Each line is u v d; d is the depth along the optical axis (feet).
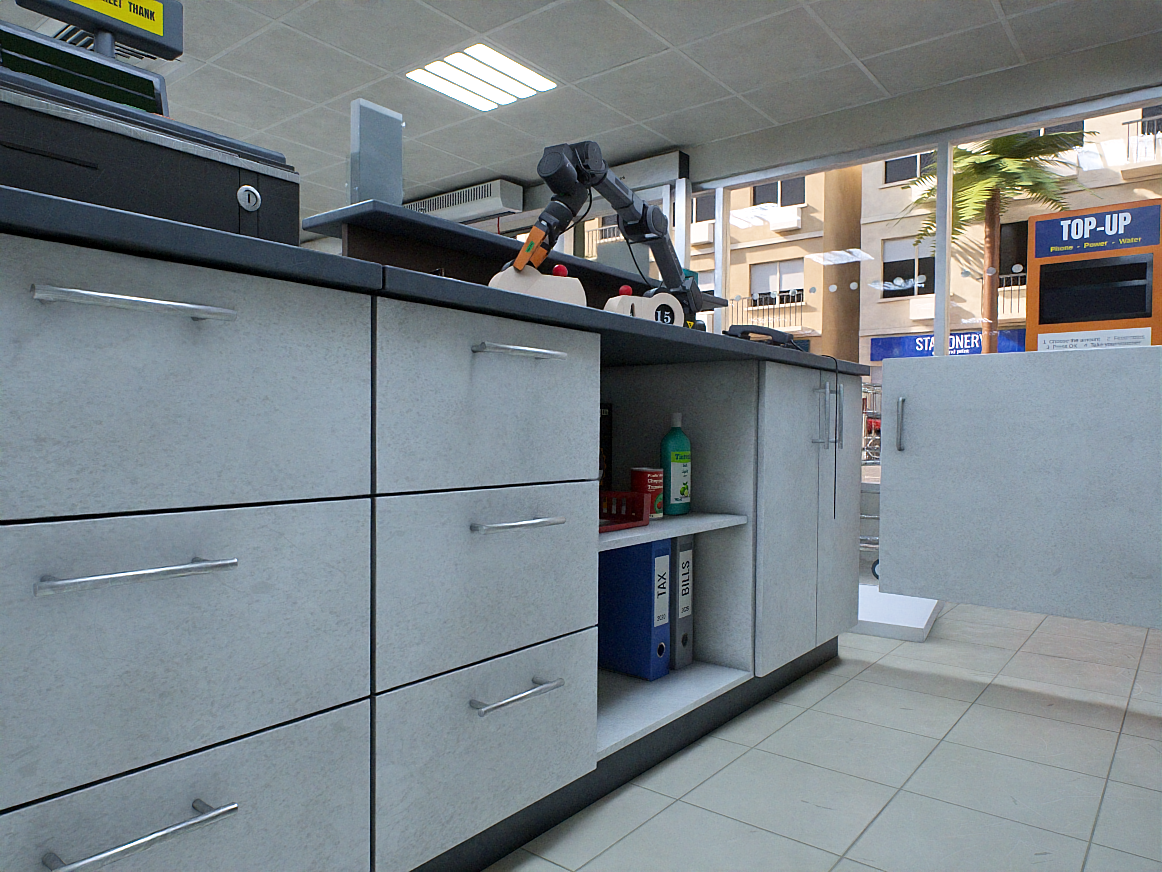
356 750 3.056
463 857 3.789
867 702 6.359
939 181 12.735
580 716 4.167
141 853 2.437
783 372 6.088
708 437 6.085
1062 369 6.548
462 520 3.469
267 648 2.754
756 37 11.110
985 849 4.130
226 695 2.641
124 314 2.366
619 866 3.939
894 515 7.405
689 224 15.265
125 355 2.371
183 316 2.503
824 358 6.567
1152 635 8.555
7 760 2.157
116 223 2.283
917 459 7.271
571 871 3.891
